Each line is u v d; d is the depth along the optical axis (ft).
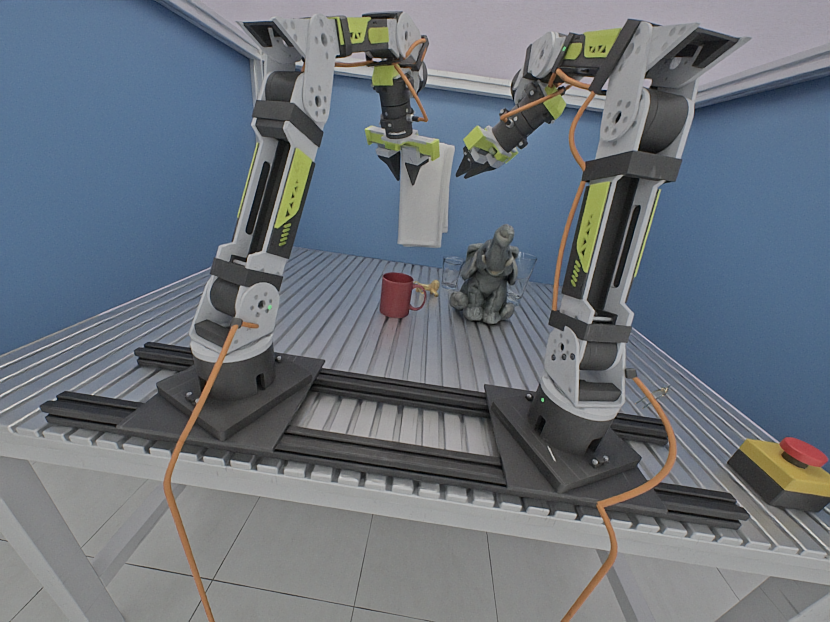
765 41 3.002
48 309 1.734
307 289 2.841
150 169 2.227
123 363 1.626
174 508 1.050
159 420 1.194
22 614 2.390
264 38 1.111
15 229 1.545
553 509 1.218
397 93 1.764
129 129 2.034
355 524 3.301
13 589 2.508
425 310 2.771
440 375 1.965
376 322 2.427
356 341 2.131
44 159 1.617
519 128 1.770
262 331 1.300
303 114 1.179
